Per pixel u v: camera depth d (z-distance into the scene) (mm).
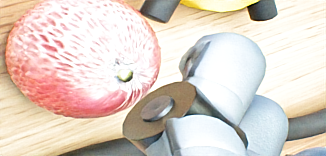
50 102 182
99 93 179
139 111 100
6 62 188
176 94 98
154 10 212
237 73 102
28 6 201
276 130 114
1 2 196
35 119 212
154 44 187
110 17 178
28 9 186
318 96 286
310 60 277
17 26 185
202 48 105
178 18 233
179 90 99
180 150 87
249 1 228
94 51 174
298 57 272
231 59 103
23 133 211
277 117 115
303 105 282
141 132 96
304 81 278
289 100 276
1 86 203
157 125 95
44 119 214
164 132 93
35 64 176
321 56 280
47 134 216
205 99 97
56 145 219
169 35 233
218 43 105
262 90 266
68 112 185
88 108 182
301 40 271
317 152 120
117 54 177
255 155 110
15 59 181
